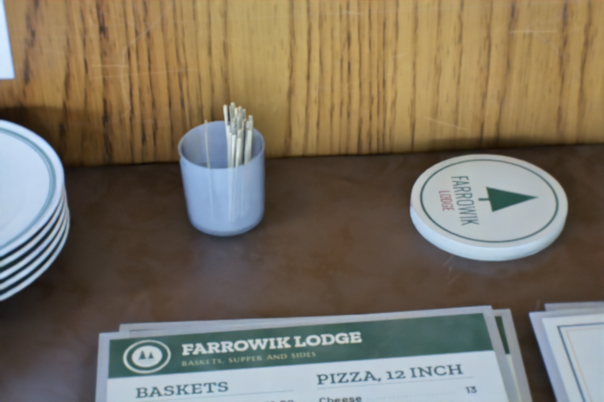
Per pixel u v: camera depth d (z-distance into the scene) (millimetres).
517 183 868
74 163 911
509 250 817
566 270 813
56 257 832
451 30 861
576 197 871
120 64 864
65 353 763
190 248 837
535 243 821
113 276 816
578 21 861
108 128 894
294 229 850
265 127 900
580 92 896
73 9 837
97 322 783
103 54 859
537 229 829
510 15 856
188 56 863
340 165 905
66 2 834
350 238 842
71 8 837
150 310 791
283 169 902
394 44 865
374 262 822
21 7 834
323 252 831
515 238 823
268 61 868
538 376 741
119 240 844
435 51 870
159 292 804
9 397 736
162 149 907
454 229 831
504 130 912
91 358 759
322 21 852
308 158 912
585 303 789
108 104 882
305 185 887
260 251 833
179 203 874
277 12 846
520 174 876
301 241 840
